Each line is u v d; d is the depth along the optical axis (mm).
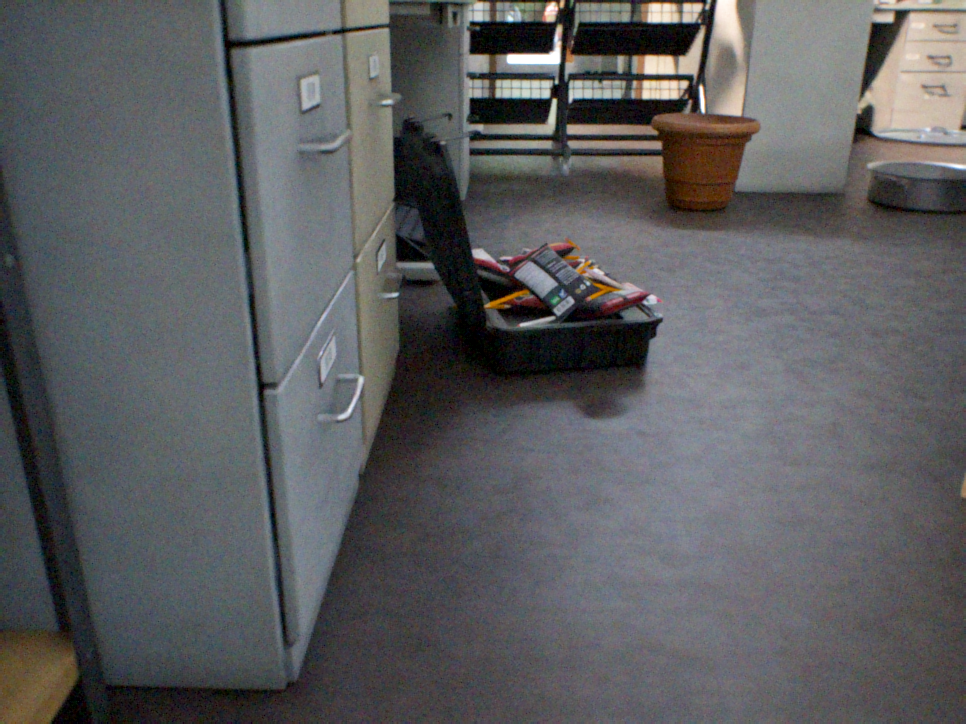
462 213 1624
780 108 3491
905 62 4876
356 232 1259
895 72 4950
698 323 2098
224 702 943
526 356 1774
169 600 917
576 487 1373
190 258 774
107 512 878
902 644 1037
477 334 1940
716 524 1277
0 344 754
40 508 816
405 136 1915
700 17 3921
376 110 1418
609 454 1476
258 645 936
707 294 2313
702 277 2460
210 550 891
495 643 1034
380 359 1513
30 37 708
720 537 1245
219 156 740
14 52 712
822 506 1325
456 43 3040
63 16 701
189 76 716
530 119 4318
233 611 920
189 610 921
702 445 1509
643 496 1349
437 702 945
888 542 1236
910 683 977
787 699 953
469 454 1472
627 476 1406
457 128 3149
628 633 1052
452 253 1664
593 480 1394
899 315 2163
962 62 4868
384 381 1569
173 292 787
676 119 3408
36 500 813
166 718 921
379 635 1046
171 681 958
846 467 1439
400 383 1749
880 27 5161
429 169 1629
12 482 868
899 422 1599
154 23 701
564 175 3930
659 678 981
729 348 1944
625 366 1841
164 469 857
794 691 964
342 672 987
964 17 4780
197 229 764
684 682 976
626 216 3182
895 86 4947
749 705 944
